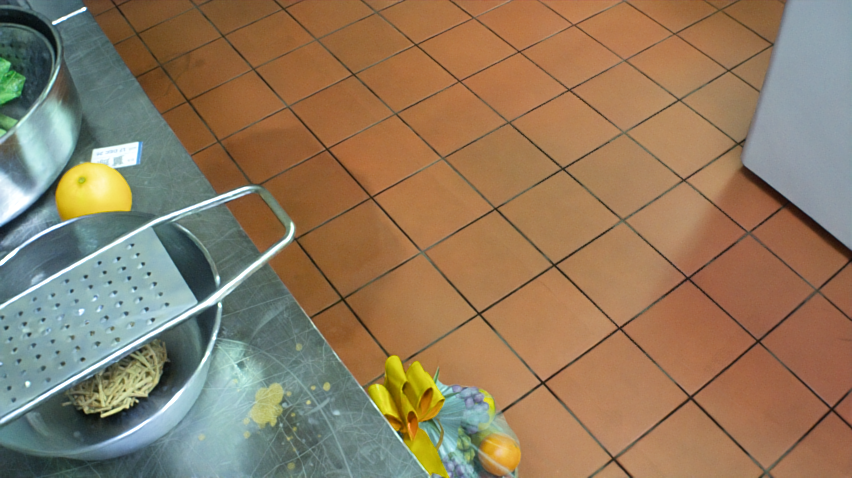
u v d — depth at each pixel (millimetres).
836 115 1504
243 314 625
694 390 1502
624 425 1466
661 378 1523
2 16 762
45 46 735
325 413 569
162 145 751
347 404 573
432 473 1179
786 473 1383
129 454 552
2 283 580
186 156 740
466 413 1242
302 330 614
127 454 540
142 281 553
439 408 1127
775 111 1642
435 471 1088
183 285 550
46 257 603
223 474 541
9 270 583
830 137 1545
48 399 498
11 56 771
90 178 634
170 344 610
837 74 1452
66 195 628
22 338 526
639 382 1520
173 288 548
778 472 1385
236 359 600
